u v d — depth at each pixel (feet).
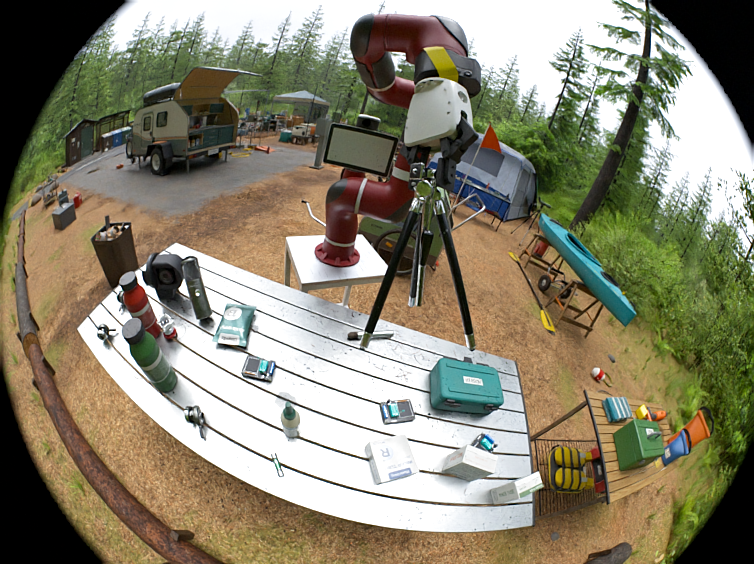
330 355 2.099
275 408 1.567
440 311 7.072
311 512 2.485
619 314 5.769
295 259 3.190
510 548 2.259
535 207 23.762
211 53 53.272
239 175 11.990
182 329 1.729
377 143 2.498
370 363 2.156
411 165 0.995
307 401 1.700
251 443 1.298
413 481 1.407
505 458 1.662
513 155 16.845
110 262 3.254
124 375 1.128
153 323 1.472
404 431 1.722
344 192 2.552
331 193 2.642
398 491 1.326
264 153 17.875
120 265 3.467
